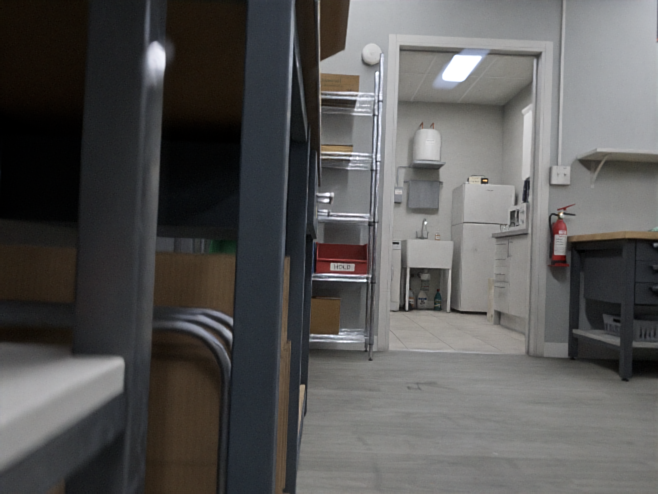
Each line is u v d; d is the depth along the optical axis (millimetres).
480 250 6251
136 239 342
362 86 3516
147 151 353
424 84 6269
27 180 1102
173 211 1106
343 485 1382
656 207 3533
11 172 1102
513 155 6547
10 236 1298
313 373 2714
